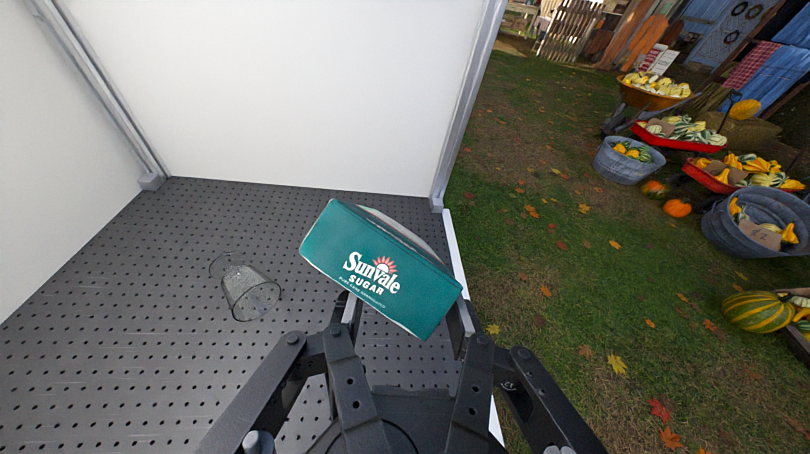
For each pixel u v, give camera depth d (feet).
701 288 5.815
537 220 6.685
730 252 6.683
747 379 4.489
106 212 2.227
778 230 6.495
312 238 0.470
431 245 2.566
